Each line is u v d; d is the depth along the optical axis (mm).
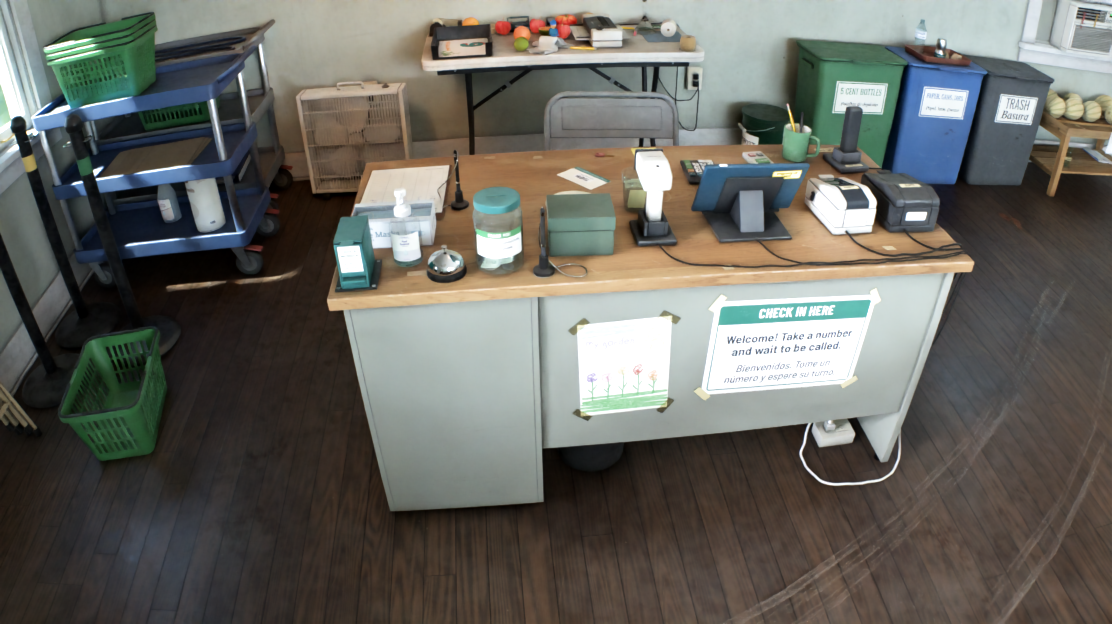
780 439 2156
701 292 1614
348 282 1482
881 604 1652
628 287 1529
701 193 1648
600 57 2967
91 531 1860
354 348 1611
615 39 2998
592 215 1548
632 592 1743
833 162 1975
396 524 1932
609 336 1663
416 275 1549
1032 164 3969
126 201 3188
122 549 1817
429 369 1663
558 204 1592
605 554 1842
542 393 1747
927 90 3294
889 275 1570
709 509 1950
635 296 1606
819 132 3412
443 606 1720
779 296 1640
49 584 1690
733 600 1706
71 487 1995
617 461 2110
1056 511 1818
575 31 3145
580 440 1852
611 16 3402
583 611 1703
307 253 3117
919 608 1626
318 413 2293
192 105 3062
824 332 1714
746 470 2061
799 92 3492
